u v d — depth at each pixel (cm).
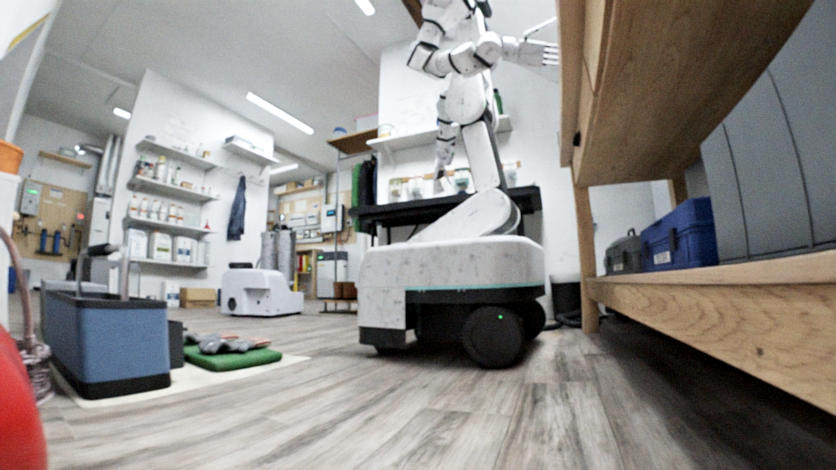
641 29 43.5
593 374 72.1
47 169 281.2
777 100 17.3
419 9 219.0
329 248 598.2
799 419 23.1
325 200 609.5
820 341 8.9
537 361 91.9
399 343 100.6
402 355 110.4
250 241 386.2
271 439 42.9
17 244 234.9
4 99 100.1
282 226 509.9
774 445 21.4
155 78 261.8
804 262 10.5
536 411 54.0
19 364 15.0
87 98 264.4
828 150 12.1
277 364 91.3
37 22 72.8
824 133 12.2
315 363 96.1
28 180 248.2
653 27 42.3
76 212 328.1
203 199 316.0
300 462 37.1
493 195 108.9
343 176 608.9
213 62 268.9
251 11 215.0
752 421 29.5
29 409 11.9
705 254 39.3
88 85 243.2
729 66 46.5
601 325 148.8
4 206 43.9
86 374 40.2
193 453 34.1
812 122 13.4
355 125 433.5
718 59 45.5
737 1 30.1
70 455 21.8
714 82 53.2
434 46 116.7
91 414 35.0
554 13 145.9
